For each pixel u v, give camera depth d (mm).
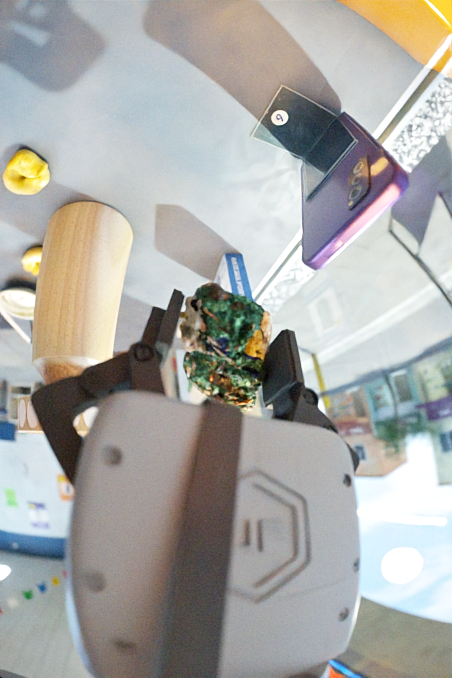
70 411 73
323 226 133
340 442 90
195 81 140
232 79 143
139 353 96
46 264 192
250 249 357
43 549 1793
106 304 212
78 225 208
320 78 145
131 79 125
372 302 2136
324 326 2490
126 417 63
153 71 124
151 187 230
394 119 191
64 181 190
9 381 2442
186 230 299
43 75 91
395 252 1418
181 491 55
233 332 129
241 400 142
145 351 98
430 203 1014
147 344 100
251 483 64
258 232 327
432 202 1006
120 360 95
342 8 78
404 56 110
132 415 64
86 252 204
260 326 136
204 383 134
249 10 86
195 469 59
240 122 183
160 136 181
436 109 177
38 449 2526
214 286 131
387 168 90
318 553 53
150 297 423
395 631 499
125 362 95
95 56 96
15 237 225
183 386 753
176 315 117
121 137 171
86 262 202
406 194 957
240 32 104
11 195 176
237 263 352
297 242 386
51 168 172
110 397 67
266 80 146
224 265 353
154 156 198
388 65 123
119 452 57
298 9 85
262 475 68
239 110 171
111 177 206
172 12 80
